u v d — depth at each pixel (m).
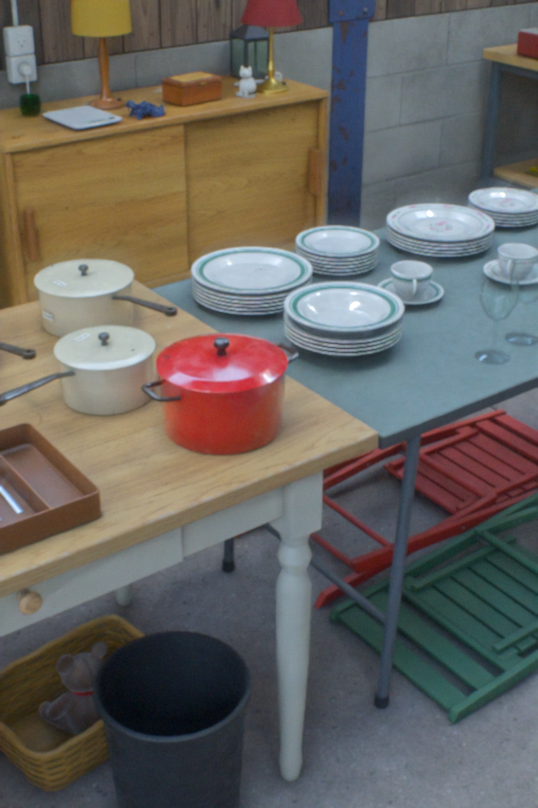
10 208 3.237
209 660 1.970
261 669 2.369
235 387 1.625
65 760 2.025
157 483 1.609
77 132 3.279
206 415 1.643
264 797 2.060
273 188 3.827
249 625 2.496
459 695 2.262
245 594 2.594
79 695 2.130
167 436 1.721
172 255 3.660
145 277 3.630
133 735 1.746
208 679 1.990
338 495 2.966
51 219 3.337
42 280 2.046
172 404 1.669
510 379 1.969
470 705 2.231
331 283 2.137
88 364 1.747
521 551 2.671
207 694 2.007
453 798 2.058
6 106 3.543
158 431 1.742
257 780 2.096
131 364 1.752
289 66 4.148
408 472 2.008
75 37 3.590
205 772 1.810
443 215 2.611
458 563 2.605
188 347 1.729
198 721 2.044
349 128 4.440
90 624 2.300
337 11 4.167
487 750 2.165
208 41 3.896
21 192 3.241
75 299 1.991
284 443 1.711
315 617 2.522
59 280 2.043
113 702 1.931
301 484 1.747
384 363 2.022
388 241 2.584
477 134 4.905
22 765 2.058
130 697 1.976
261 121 3.682
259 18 3.580
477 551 2.646
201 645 1.963
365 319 2.064
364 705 2.274
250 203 3.793
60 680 2.279
